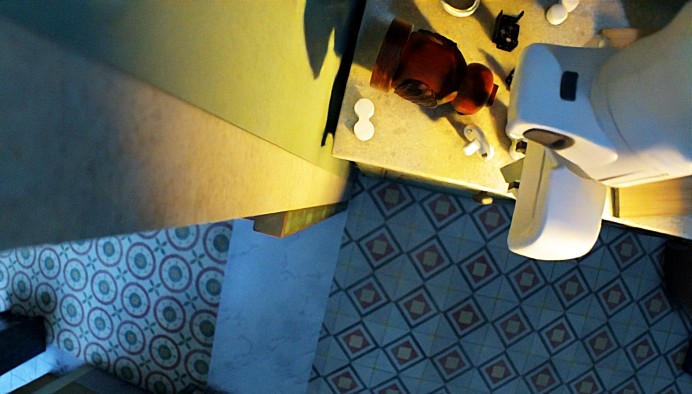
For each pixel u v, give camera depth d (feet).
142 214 0.429
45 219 0.279
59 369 4.559
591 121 0.542
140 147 0.398
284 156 1.034
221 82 0.548
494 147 1.377
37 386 4.221
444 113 1.409
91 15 0.272
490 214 3.734
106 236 0.367
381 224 3.905
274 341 4.056
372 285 3.905
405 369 3.829
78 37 0.266
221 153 0.626
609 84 0.504
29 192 0.258
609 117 0.509
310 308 4.000
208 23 0.462
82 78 0.288
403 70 1.197
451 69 1.168
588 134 0.541
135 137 0.384
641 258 3.453
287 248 4.051
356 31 1.733
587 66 0.564
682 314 3.354
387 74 1.185
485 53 1.386
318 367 3.974
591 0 1.318
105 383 4.158
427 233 3.831
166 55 0.394
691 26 0.346
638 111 0.455
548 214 0.718
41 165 0.265
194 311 4.214
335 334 3.953
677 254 3.192
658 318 3.400
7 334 3.967
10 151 0.234
